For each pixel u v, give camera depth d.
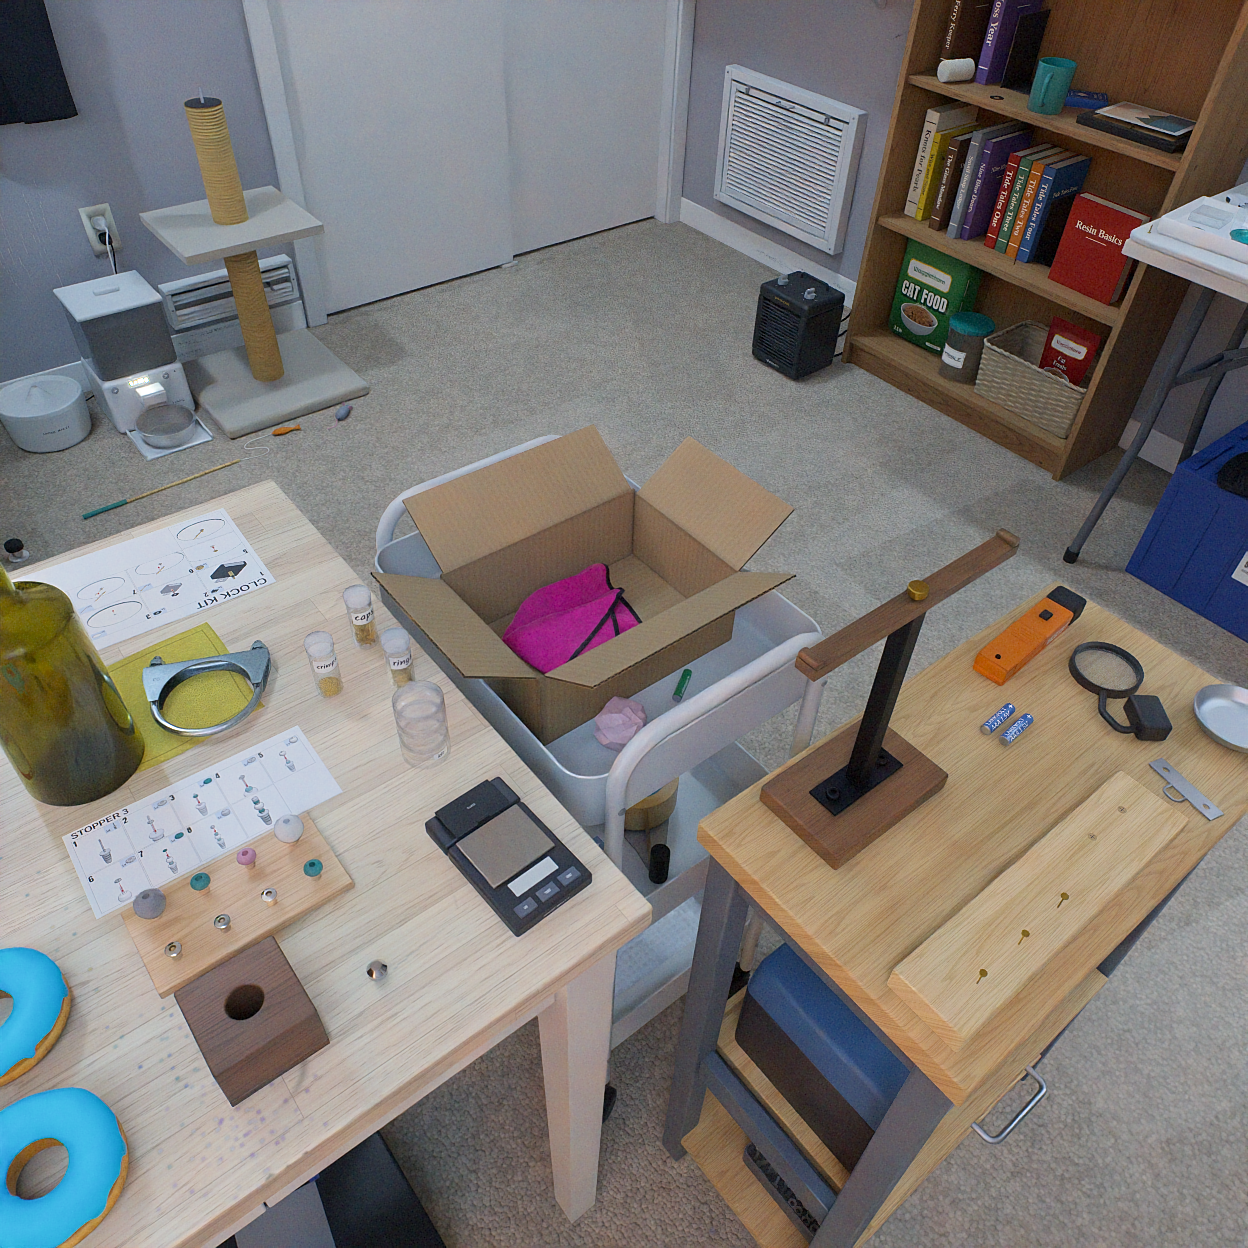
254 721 0.883
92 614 0.972
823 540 2.316
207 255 2.271
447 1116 1.367
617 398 2.736
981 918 0.741
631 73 3.237
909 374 2.776
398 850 0.792
